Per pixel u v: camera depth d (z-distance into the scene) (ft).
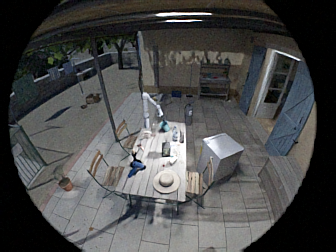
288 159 6.899
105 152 10.295
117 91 20.714
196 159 9.599
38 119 14.476
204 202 7.057
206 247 5.232
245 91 14.159
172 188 5.356
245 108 14.016
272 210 6.061
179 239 5.613
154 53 16.695
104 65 36.130
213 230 5.843
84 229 5.825
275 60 10.449
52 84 20.647
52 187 7.642
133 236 5.734
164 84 18.850
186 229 5.973
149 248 5.305
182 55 16.437
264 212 6.218
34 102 17.629
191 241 5.511
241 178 8.143
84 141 11.355
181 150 7.145
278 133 8.671
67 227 5.757
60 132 12.409
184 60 16.732
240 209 6.565
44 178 8.130
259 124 12.850
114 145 10.931
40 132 12.401
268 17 2.483
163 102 17.245
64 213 6.380
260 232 5.349
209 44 15.287
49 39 4.363
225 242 5.309
